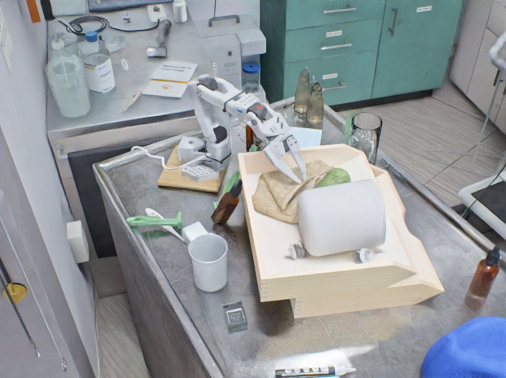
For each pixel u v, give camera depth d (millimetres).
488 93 2873
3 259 1166
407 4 2667
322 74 2811
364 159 1235
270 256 1072
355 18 2648
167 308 1119
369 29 2706
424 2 2683
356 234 999
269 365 985
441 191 2599
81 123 1678
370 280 1004
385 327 1037
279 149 1122
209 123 1230
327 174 1175
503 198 2265
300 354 999
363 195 1006
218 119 1263
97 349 1933
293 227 1127
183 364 1206
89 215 1821
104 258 2050
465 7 3295
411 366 978
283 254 1075
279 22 2664
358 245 1019
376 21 2687
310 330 1035
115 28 2114
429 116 3036
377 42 2766
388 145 2858
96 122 1680
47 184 1554
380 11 2656
